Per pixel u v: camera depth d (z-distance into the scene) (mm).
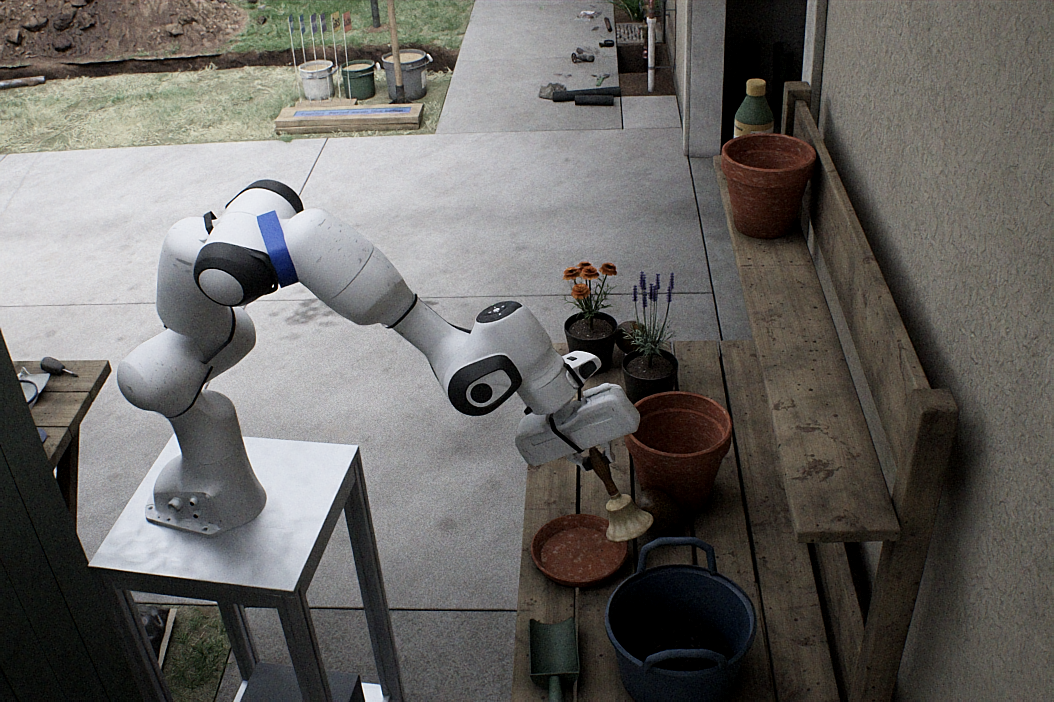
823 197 1781
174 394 1756
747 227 1857
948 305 1339
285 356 3970
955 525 1314
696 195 4875
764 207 1811
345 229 1547
